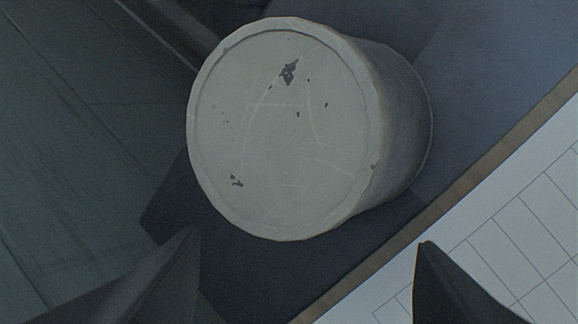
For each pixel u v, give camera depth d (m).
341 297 0.327
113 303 0.078
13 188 0.506
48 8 0.910
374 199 0.257
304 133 0.243
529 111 0.258
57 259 0.461
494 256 0.270
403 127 0.249
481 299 0.077
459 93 0.282
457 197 0.283
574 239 0.245
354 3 0.315
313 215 0.243
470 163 0.281
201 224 0.393
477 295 0.078
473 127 0.279
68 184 0.553
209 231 0.390
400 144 0.248
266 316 0.365
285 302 0.356
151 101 0.812
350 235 0.326
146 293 0.082
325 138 0.237
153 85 0.864
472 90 0.278
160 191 0.415
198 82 0.275
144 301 0.080
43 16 0.871
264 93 0.254
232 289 0.381
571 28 0.245
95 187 0.572
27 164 0.545
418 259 0.103
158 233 0.419
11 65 0.691
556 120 0.248
